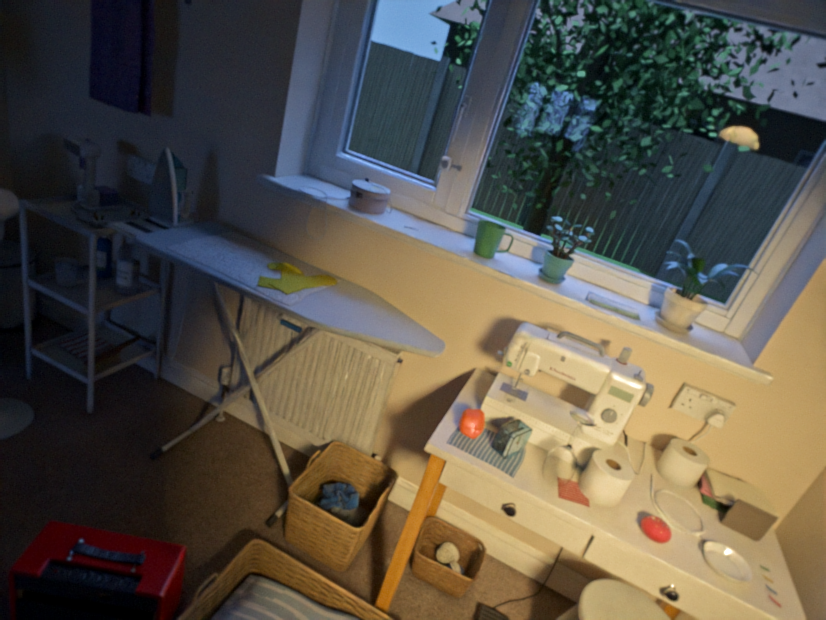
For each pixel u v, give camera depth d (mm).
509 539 2069
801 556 1502
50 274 2175
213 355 2384
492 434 1535
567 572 2010
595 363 1450
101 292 2191
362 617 1619
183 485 2013
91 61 1909
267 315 2074
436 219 2015
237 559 1622
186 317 2374
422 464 2129
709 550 1347
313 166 2144
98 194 2095
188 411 2375
